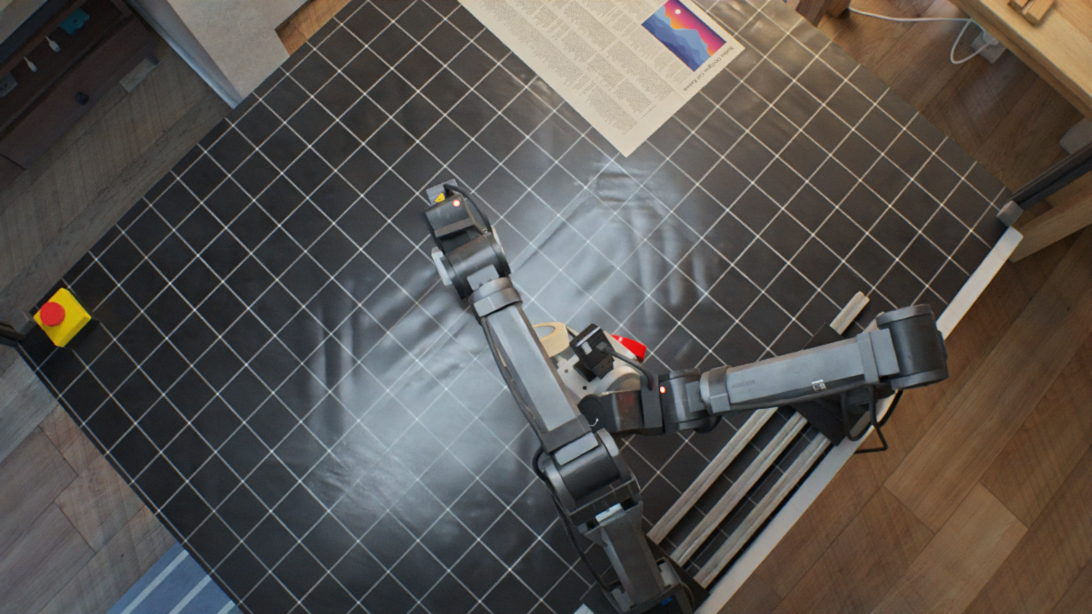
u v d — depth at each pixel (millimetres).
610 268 1377
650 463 1305
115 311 1379
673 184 1407
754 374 971
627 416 1019
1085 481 2111
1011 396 2169
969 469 2129
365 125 1443
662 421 1047
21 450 2196
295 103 1456
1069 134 2274
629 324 1355
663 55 1460
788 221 1388
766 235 1383
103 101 2426
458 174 1419
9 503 2163
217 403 1341
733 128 1427
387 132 1439
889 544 2093
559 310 1363
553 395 968
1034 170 2312
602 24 1477
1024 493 2111
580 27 1476
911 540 2093
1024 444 2140
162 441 1329
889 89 1438
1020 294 2231
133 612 2090
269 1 2306
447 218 1060
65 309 1326
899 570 2077
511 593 1265
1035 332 2206
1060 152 2323
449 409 1331
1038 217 2104
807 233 1383
